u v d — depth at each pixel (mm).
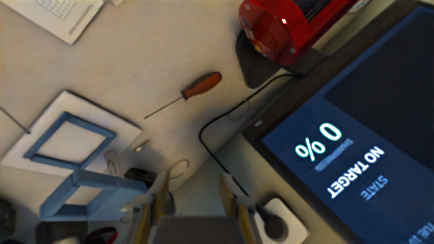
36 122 231
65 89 236
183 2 249
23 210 307
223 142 513
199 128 422
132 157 366
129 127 306
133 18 229
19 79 207
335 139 276
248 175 458
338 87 305
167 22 253
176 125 378
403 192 231
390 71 292
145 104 311
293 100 320
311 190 259
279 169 284
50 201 196
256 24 188
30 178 281
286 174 276
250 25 198
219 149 520
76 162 292
